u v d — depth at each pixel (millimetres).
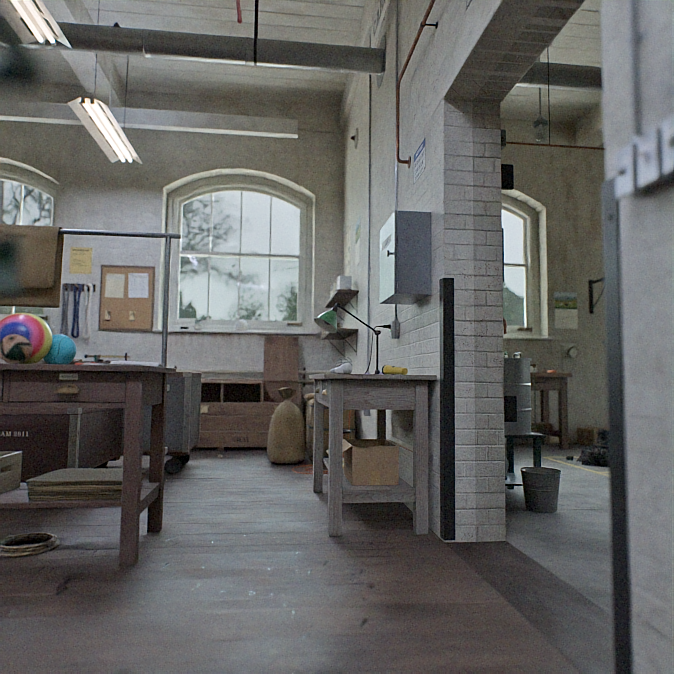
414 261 2858
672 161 1064
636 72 1225
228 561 2256
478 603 1859
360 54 4280
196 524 2821
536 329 7073
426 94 3031
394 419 3662
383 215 4182
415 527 2689
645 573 1187
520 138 7033
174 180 6468
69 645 1536
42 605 1803
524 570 2187
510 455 3843
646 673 1177
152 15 5108
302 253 6790
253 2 4915
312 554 2358
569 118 7011
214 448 5882
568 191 7056
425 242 2873
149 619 1707
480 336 2654
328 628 1659
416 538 2614
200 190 6704
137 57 5782
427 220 2884
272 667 1431
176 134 6513
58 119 5698
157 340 6306
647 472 1187
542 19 2118
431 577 2098
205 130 5913
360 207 5342
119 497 2301
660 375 1153
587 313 6959
